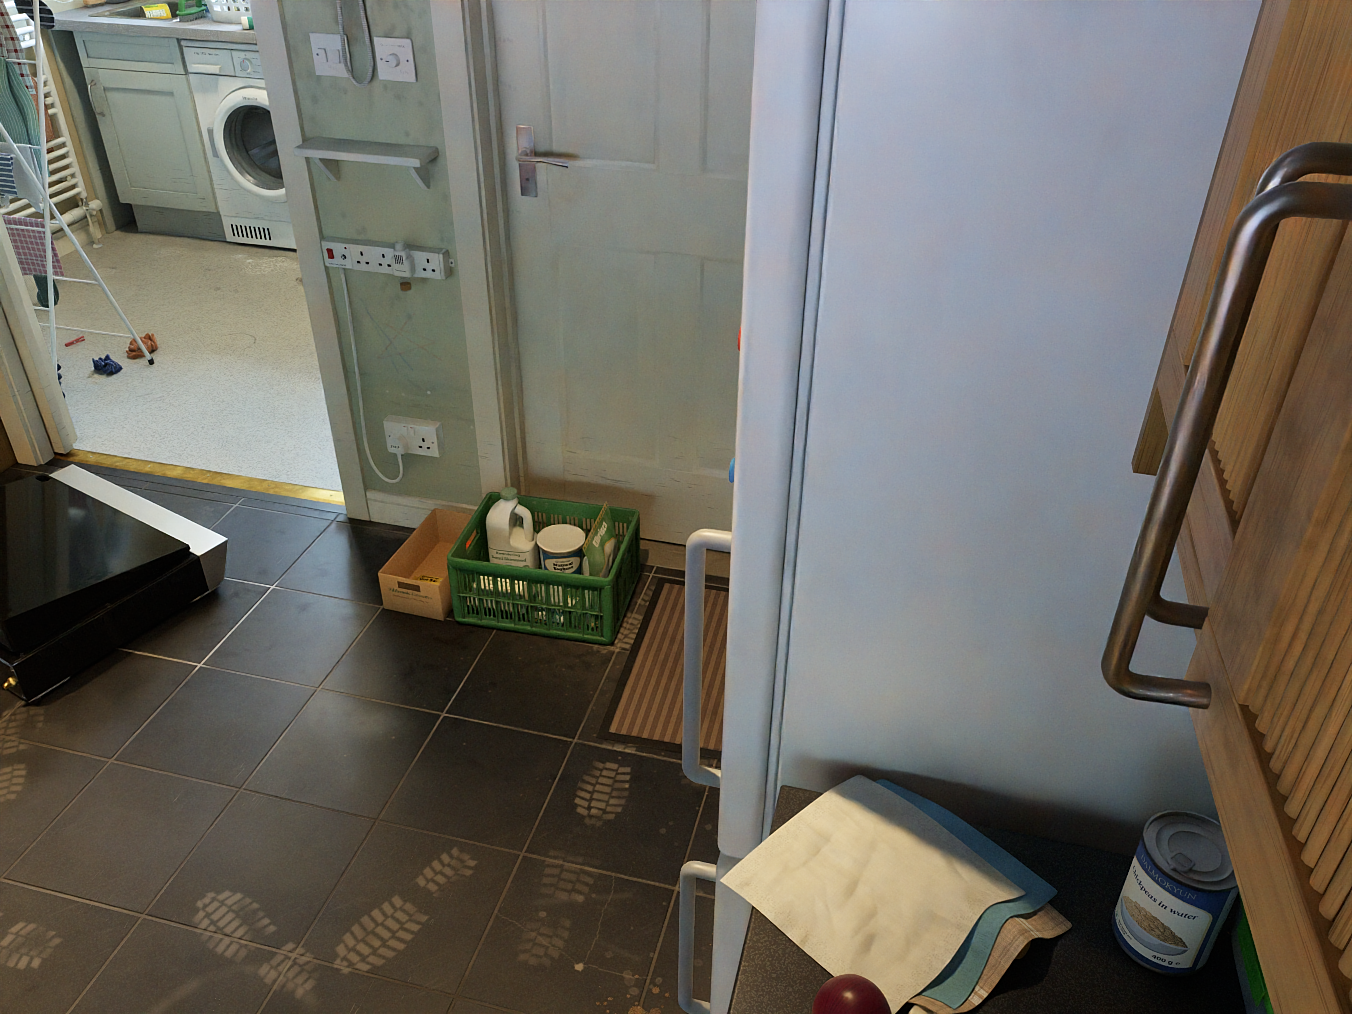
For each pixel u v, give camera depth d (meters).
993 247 0.778
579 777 2.251
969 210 0.768
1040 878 0.961
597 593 2.513
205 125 4.502
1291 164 0.359
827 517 0.936
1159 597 0.461
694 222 2.431
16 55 3.281
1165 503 0.373
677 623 2.655
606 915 1.978
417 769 2.266
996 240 0.774
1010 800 1.055
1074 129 0.723
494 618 2.623
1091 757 1.002
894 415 0.868
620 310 2.599
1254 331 0.508
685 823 2.154
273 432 3.428
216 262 4.625
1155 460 0.712
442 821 2.154
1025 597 0.928
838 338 0.845
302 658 2.550
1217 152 0.709
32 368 3.134
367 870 2.056
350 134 2.429
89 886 2.024
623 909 1.989
